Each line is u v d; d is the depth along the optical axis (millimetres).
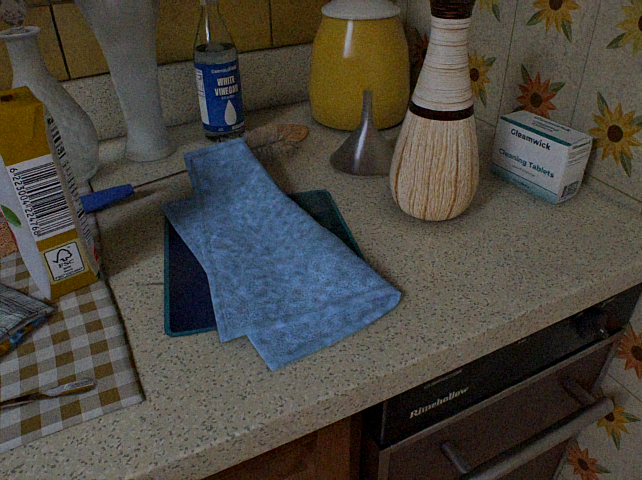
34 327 471
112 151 793
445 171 560
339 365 433
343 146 728
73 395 404
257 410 397
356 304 479
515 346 555
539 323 505
